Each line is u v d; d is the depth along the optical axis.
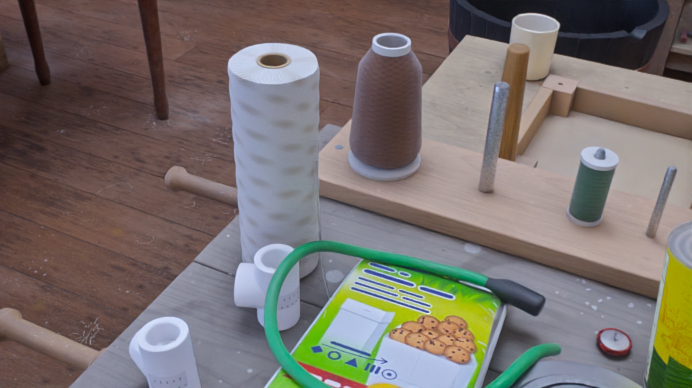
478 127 1.234
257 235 0.523
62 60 2.732
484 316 0.487
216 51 2.823
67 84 2.589
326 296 0.540
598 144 1.179
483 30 2.028
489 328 0.476
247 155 0.487
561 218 0.590
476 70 1.397
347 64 2.766
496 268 0.569
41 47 2.505
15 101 2.489
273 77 0.454
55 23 2.983
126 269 1.851
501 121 0.576
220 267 0.562
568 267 0.564
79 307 1.744
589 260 0.553
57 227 1.974
